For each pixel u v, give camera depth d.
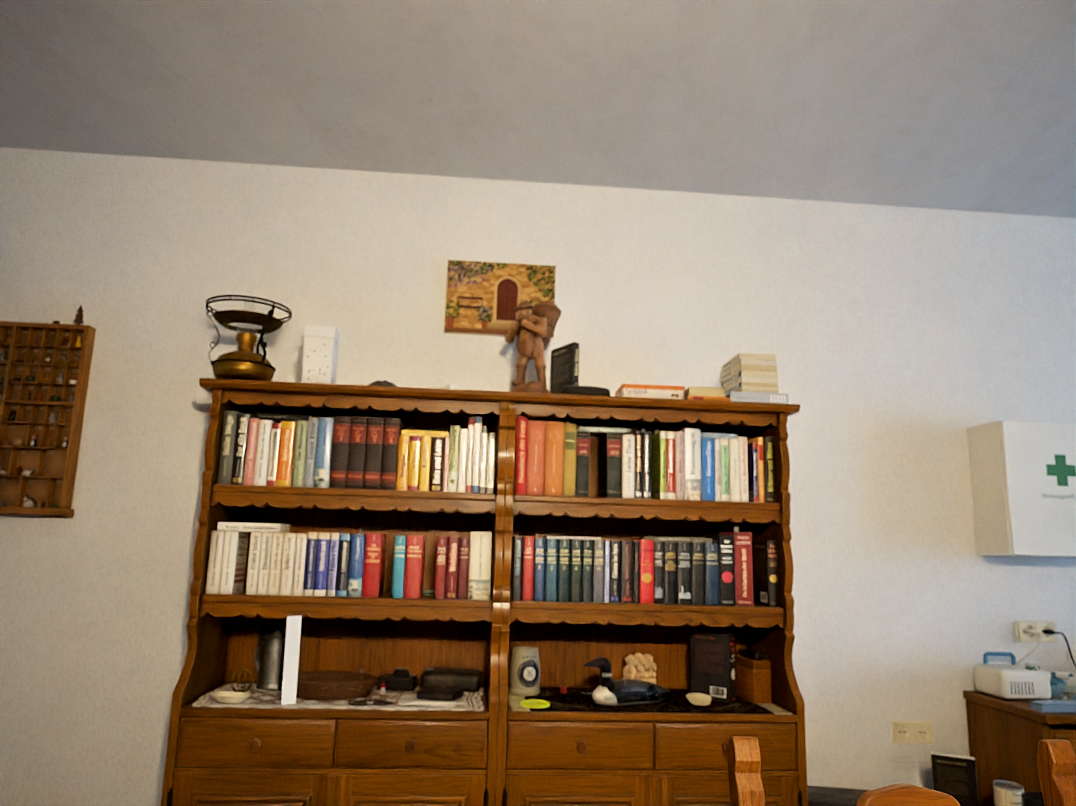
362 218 2.715
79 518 2.452
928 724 2.552
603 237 2.780
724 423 2.601
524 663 2.325
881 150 2.507
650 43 2.008
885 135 2.417
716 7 1.868
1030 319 2.867
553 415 2.538
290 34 2.013
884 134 2.411
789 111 2.300
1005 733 2.378
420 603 2.191
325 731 2.045
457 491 2.275
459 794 2.049
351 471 2.255
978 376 2.807
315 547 2.213
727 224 2.832
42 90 2.301
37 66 2.183
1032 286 2.893
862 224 2.879
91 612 2.405
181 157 2.686
